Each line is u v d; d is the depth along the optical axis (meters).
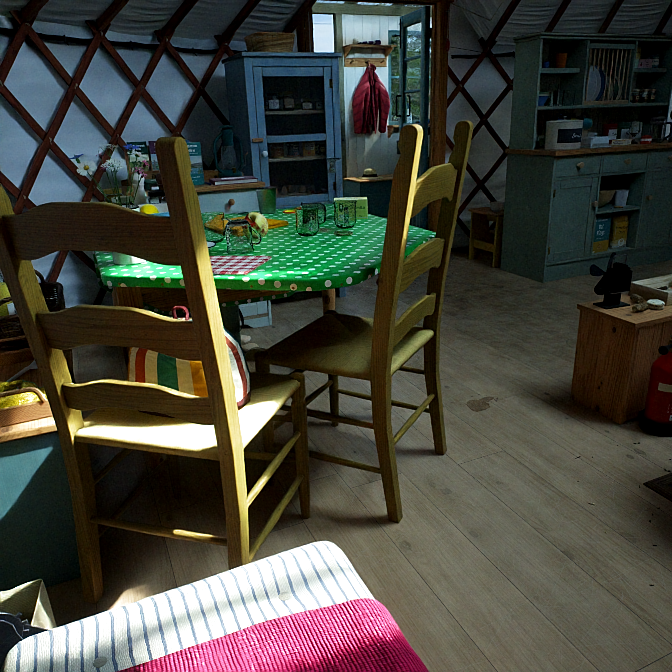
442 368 2.691
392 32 6.368
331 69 3.346
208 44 3.572
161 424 1.339
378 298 1.469
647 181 4.077
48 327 1.194
